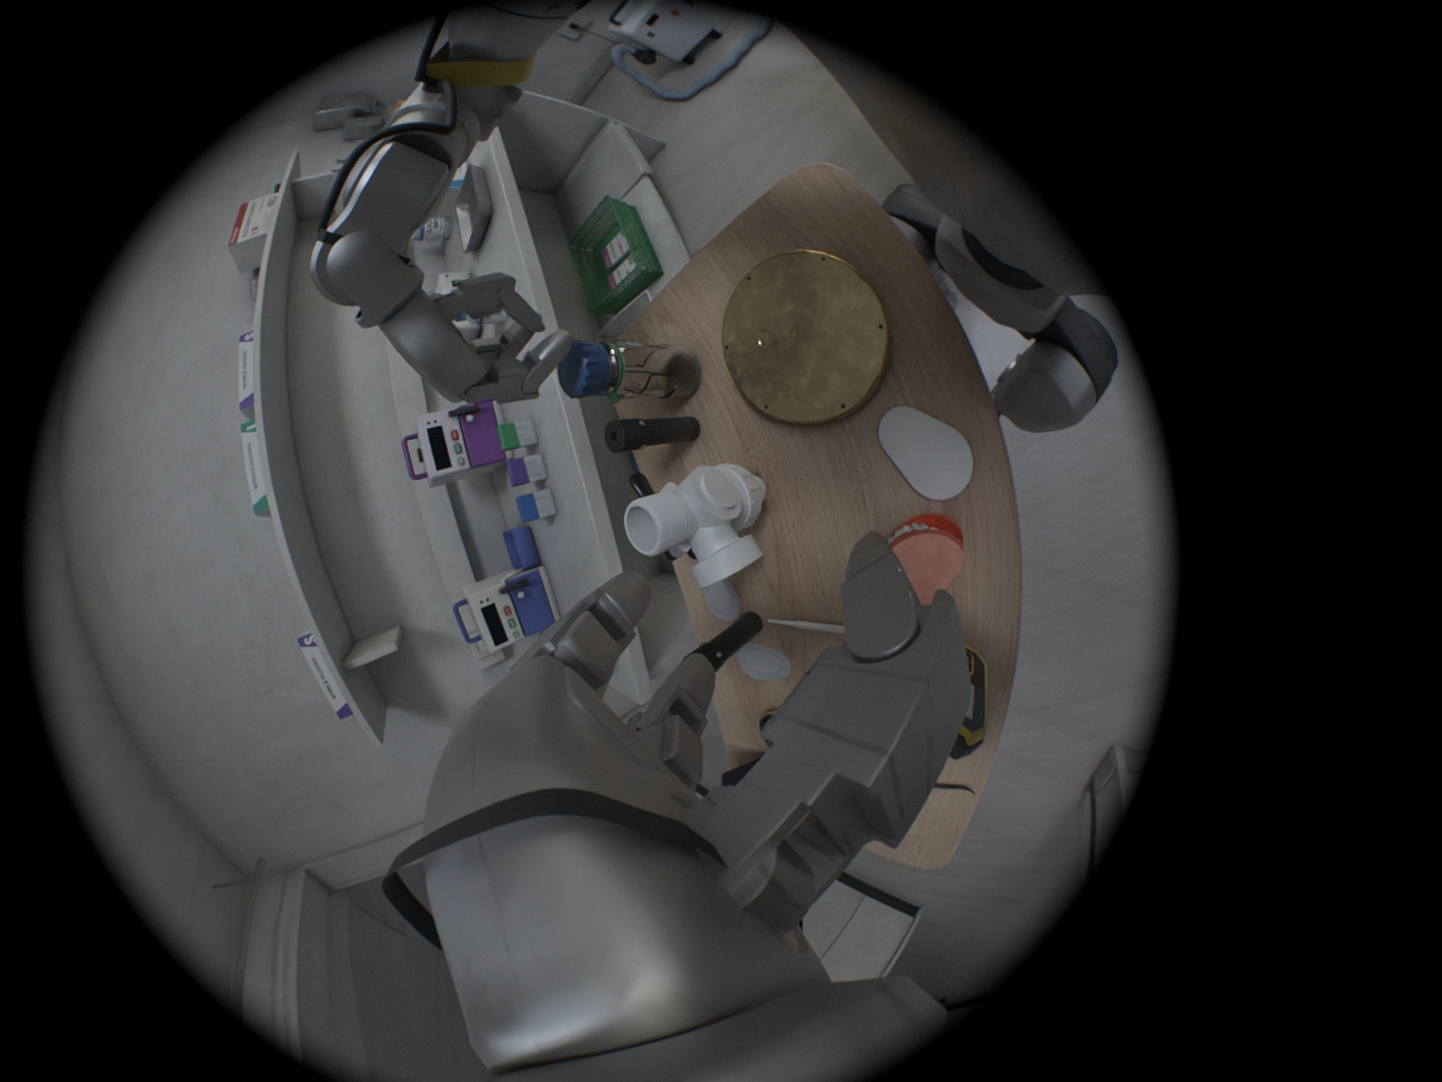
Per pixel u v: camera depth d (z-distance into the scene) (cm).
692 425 31.5
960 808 14.0
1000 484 10.4
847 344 15.3
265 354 38.5
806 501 25.2
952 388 11.3
